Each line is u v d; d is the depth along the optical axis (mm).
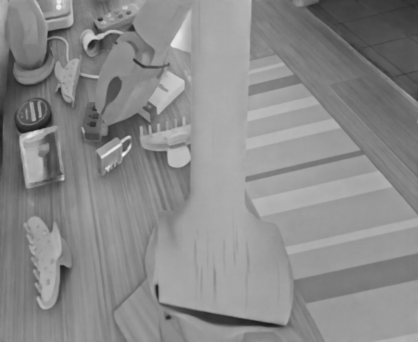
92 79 739
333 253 1178
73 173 580
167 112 632
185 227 309
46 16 888
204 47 273
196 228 302
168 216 328
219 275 289
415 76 1622
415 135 1419
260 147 1520
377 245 1168
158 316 398
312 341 367
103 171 552
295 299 396
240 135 278
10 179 598
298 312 387
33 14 705
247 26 265
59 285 459
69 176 577
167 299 312
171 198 513
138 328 394
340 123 1528
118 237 488
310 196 1328
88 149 609
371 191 1295
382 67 1695
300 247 1212
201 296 298
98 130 612
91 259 474
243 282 286
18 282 472
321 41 1910
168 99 637
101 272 460
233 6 258
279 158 1465
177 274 302
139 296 417
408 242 1156
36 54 735
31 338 422
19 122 653
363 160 1385
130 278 447
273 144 1517
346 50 1826
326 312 1070
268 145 1519
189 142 553
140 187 536
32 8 705
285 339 361
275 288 280
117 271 456
